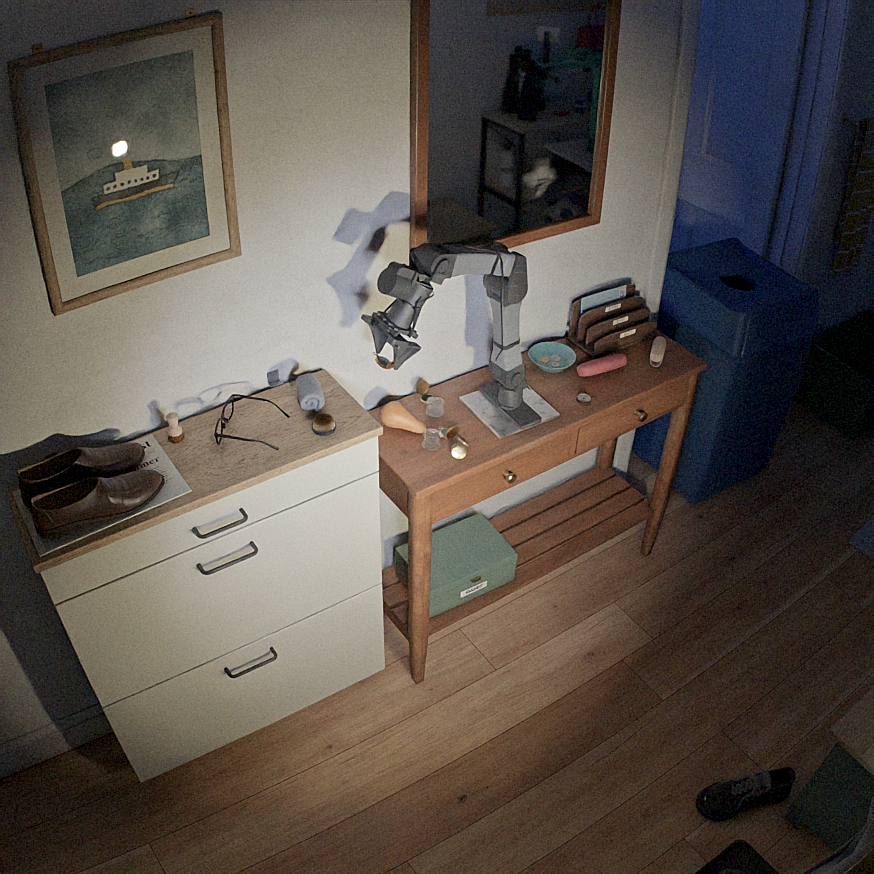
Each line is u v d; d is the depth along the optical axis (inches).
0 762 86.51
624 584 114.02
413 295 72.25
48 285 62.21
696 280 113.03
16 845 81.33
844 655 103.22
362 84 68.54
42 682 84.93
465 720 97.76
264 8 59.67
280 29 61.50
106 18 53.23
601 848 84.39
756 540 120.08
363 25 65.18
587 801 89.06
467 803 89.19
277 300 76.53
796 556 117.44
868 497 127.00
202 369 76.00
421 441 85.93
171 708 81.67
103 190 60.92
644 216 98.23
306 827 86.48
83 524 66.11
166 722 82.45
